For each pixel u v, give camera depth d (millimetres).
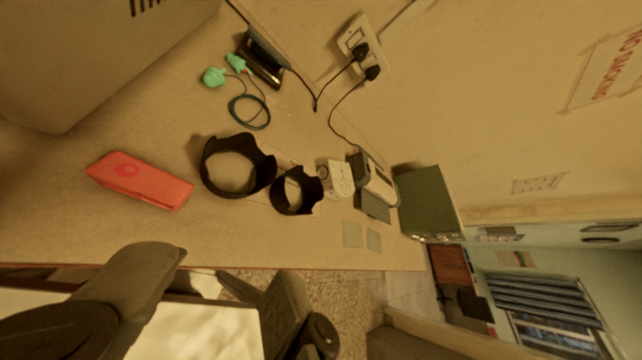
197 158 231
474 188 1164
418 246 970
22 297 135
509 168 905
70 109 140
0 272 208
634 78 458
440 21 391
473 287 3234
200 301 233
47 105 122
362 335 1421
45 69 109
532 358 1071
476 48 431
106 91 167
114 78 168
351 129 697
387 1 369
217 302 250
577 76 467
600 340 2498
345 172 447
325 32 431
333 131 564
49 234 134
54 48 108
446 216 690
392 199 637
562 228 1855
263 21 423
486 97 550
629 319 2364
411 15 377
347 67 505
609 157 752
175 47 251
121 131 182
